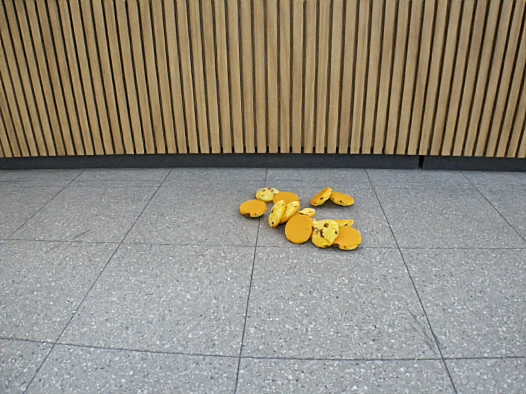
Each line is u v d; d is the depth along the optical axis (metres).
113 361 0.748
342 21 1.331
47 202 1.393
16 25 1.364
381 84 1.404
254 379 0.713
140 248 1.112
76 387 0.689
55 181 1.567
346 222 1.130
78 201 1.393
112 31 1.365
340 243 1.077
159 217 1.274
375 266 1.017
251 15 1.340
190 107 1.487
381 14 1.292
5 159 1.685
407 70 1.373
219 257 1.068
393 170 1.590
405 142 1.500
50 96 1.490
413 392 0.674
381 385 0.691
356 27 1.337
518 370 0.700
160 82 1.447
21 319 0.848
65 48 1.414
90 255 1.082
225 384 0.703
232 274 1.001
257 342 0.795
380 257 1.052
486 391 0.664
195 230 1.197
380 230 1.176
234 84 1.438
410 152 1.517
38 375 0.710
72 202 1.387
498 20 1.276
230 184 1.493
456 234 1.145
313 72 1.400
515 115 1.424
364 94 1.447
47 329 0.822
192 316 0.866
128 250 1.104
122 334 0.814
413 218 1.236
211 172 1.602
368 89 1.416
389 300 0.898
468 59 1.339
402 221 1.221
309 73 1.403
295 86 1.428
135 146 1.575
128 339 0.802
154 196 1.414
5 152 1.617
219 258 1.064
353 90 1.443
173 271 1.014
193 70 1.442
